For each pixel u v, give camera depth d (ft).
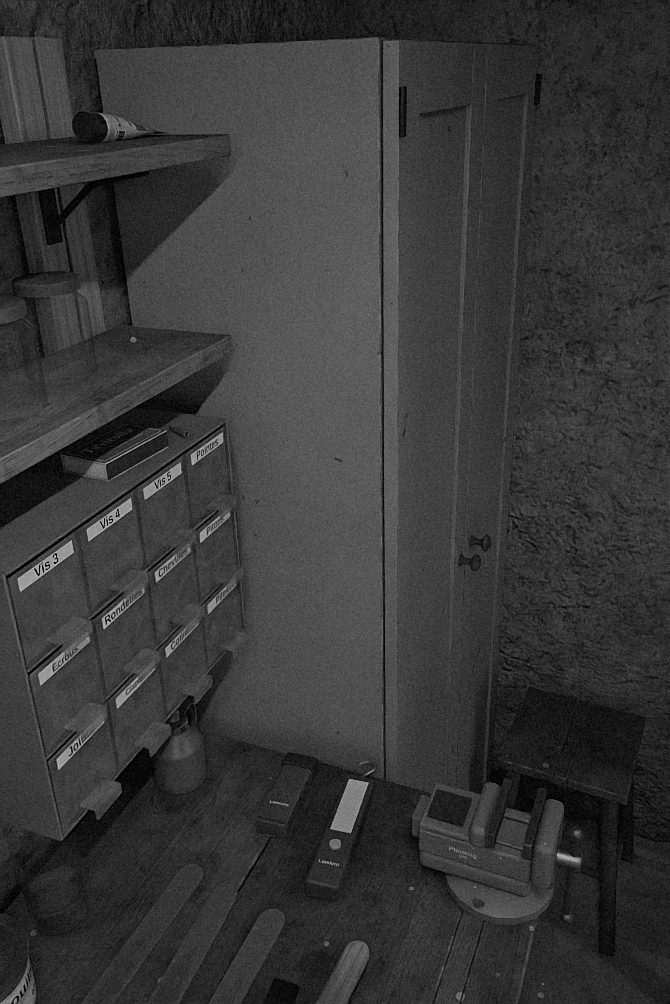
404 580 4.136
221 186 3.538
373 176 3.284
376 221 3.350
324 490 3.961
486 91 4.220
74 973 3.494
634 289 5.812
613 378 6.119
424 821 3.711
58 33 3.385
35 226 3.262
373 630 4.188
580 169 5.632
